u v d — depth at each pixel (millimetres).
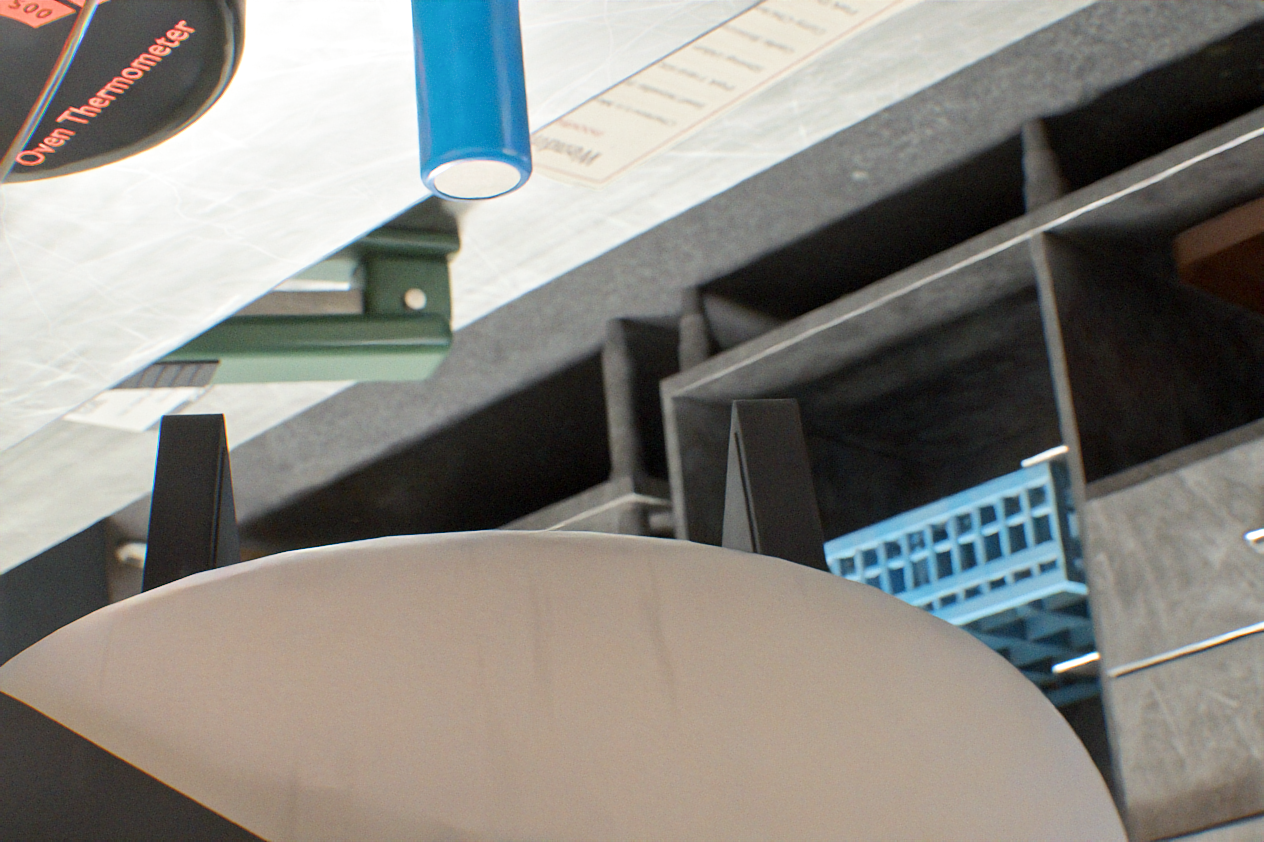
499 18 207
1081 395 2544
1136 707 2369
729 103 741
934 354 2926
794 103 751
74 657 121
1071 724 3094
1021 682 130
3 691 122
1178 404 2699
